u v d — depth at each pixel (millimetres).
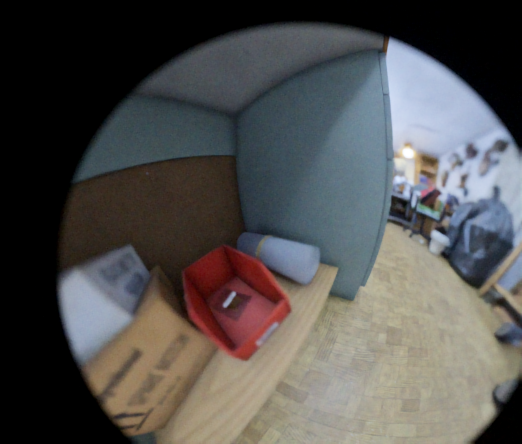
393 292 418
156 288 61
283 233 390
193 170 151
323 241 336
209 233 317
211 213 295
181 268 234
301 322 216
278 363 143
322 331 326
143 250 92
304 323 213
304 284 307
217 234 352
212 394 60
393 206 1880
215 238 348
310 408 118
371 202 205
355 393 137
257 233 455
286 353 160
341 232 292
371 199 200
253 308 235
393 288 438
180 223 195
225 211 349
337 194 235
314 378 197
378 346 244
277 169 250
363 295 433
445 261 591
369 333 292
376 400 99
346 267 347
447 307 233
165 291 85
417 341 198
